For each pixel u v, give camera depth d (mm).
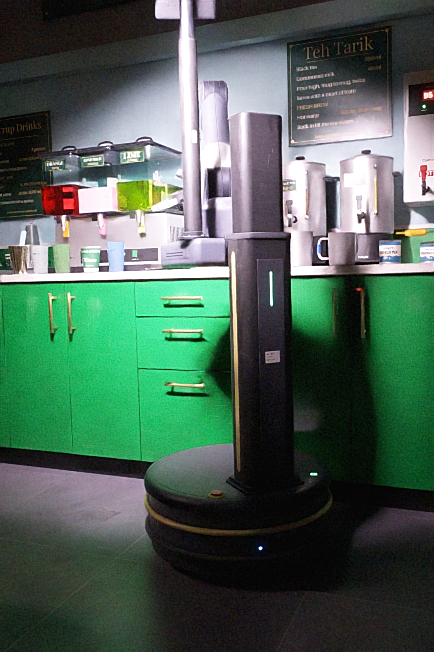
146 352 2466
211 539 1682
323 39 2713
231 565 1678
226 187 1860
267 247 1675
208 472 1896
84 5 3133
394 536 1993
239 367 1704
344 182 2473
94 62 3109
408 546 1919
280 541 1692
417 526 2064
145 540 2014
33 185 3360
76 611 1602
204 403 2391
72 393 2619
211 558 1671
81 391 2601
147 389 2480
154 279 2444
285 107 2828
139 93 3097
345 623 1514
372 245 2464
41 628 1529
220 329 2337
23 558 1910
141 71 3082
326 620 1529
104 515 2232
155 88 3062
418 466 2109
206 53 2946
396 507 2220
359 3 2609
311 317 2201
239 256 1666
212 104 1992
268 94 2852
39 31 3278
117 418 2546
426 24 2575
